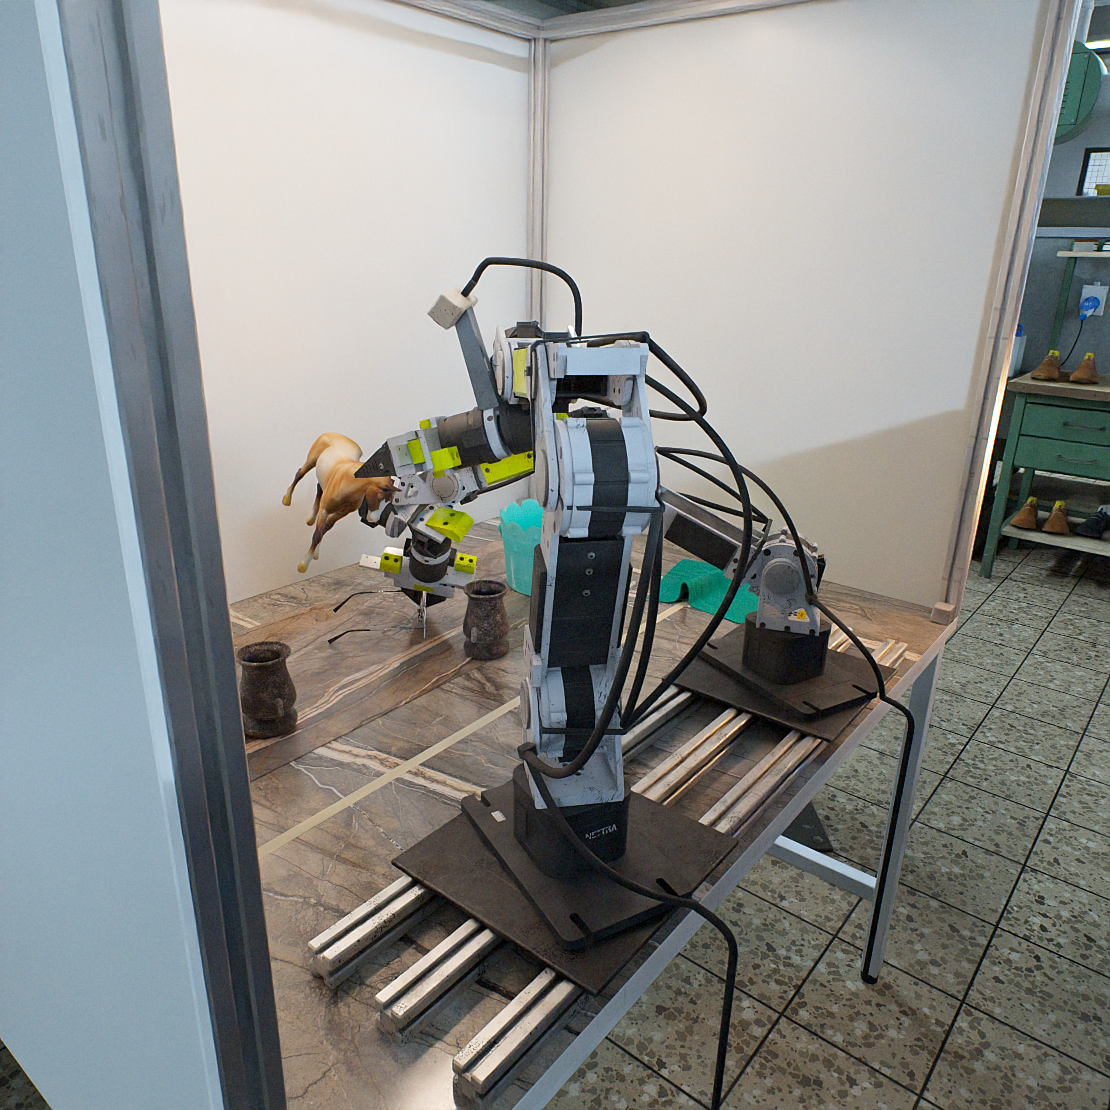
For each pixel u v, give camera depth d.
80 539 0.304
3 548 0.356
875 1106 1.415
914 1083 1.456
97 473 0.281
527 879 0.733
